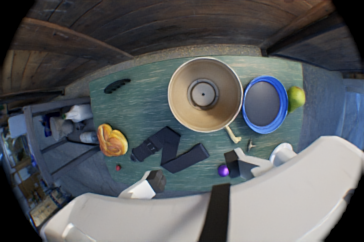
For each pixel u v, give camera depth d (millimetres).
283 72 286
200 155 358
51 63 380
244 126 342
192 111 325
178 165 377
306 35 243
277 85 290
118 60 821
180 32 584
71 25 223
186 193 1086
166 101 357
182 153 385
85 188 1461
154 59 863
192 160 365
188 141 373
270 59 286
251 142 349
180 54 833
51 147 675
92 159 1194
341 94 535
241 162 70
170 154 379
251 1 253
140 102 368
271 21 349
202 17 428
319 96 681
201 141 368
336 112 624
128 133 397
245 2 270
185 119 279
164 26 494
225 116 275
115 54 683
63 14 134
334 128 669
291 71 279
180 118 261
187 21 464
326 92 639
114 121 396
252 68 304
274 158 334
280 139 332
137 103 370
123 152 378
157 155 398
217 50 792
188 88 334
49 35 160
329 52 234
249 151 355
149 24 450
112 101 381
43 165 252
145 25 451
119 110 384
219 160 374
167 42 710
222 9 351
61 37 231
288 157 269
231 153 83
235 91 255
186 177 404
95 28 333
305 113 760
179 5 331
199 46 802
